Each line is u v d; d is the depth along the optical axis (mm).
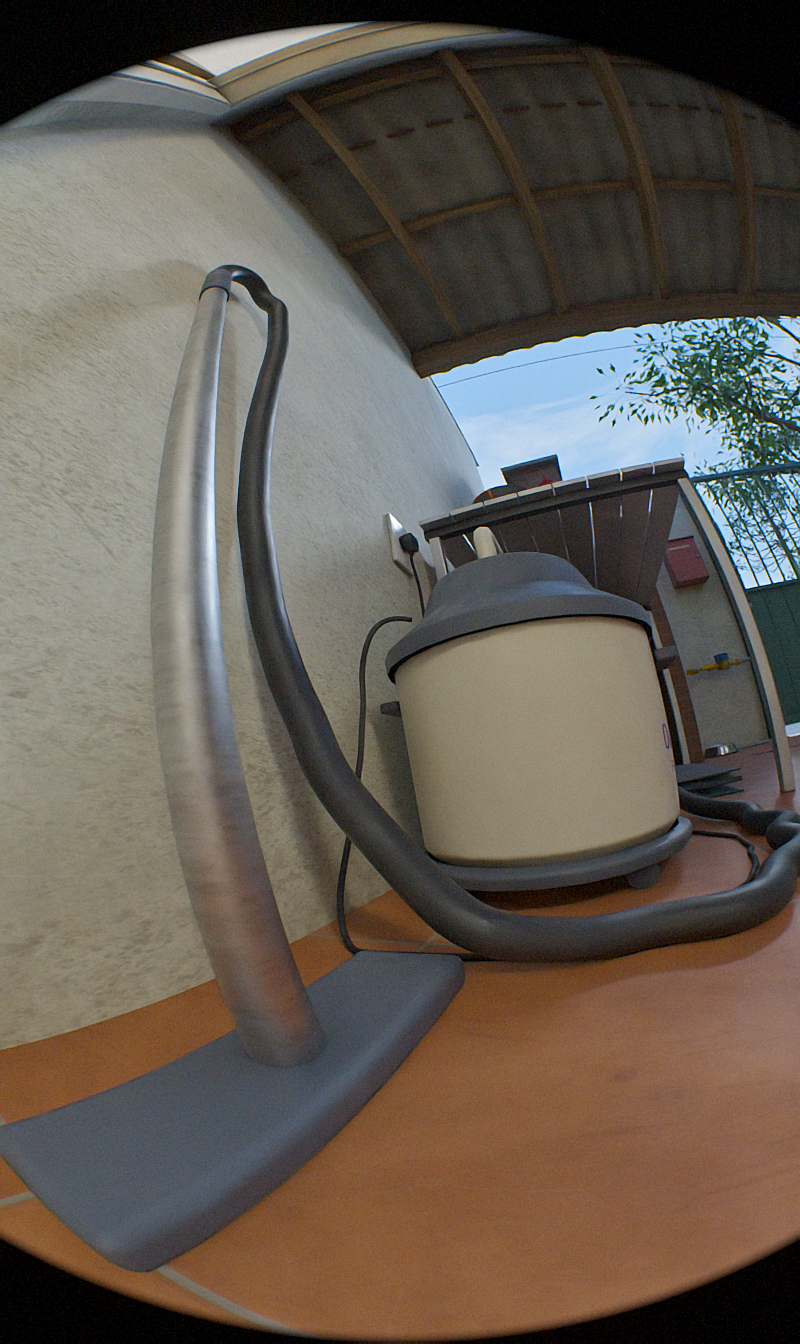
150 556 283
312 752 296
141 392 278
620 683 357
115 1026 146
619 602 374
